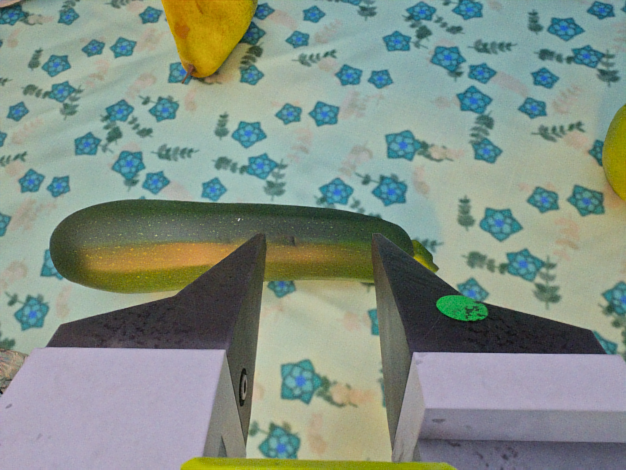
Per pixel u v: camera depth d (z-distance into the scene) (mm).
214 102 288
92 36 319
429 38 290
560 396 70
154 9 323
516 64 276
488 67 277
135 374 76
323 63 291
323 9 308
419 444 74
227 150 273
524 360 76
